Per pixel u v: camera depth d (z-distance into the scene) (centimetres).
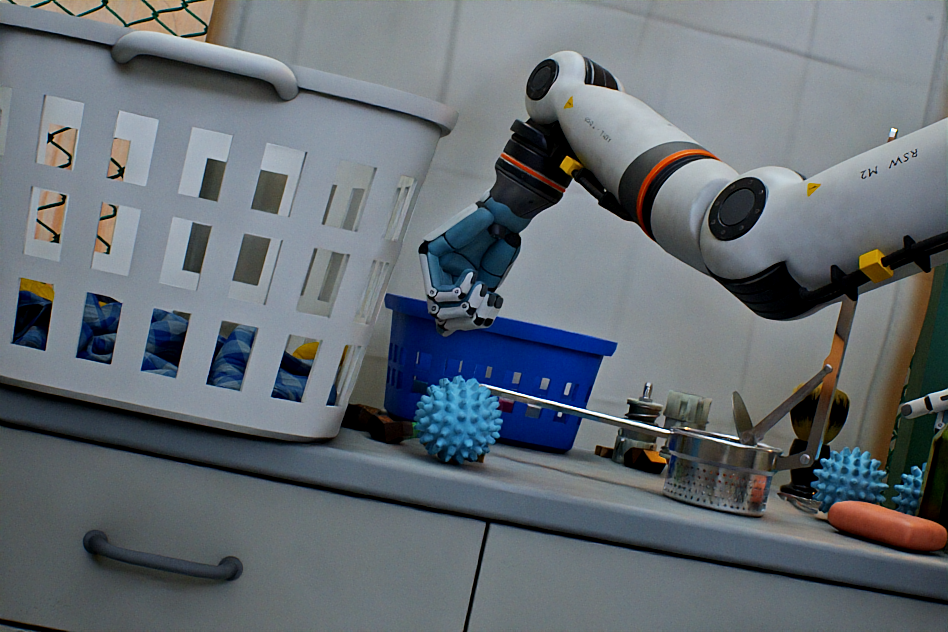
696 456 153.2
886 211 116.8
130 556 133.4
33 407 134.6
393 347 179.6
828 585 146.4
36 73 129.8
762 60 202.2
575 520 141.6
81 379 132.5
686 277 199.9
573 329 199.1
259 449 137.5
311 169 133.1
